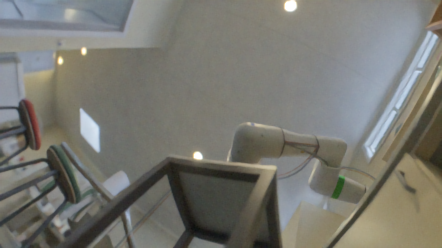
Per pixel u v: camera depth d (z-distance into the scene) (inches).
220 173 21.47
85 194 22.87
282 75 103.31
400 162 25.02
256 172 21.73
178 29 91.45
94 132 123.61
